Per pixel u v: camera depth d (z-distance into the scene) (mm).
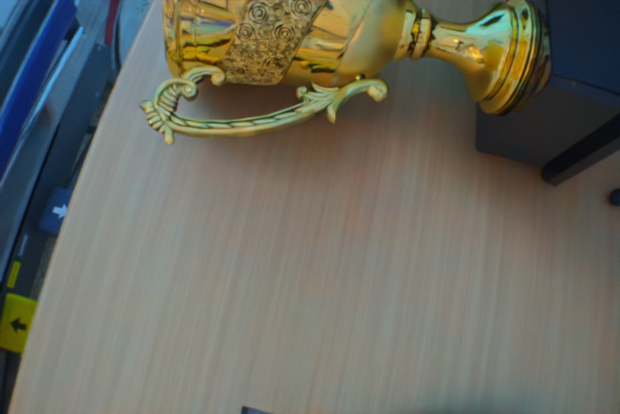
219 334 214
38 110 590
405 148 249
